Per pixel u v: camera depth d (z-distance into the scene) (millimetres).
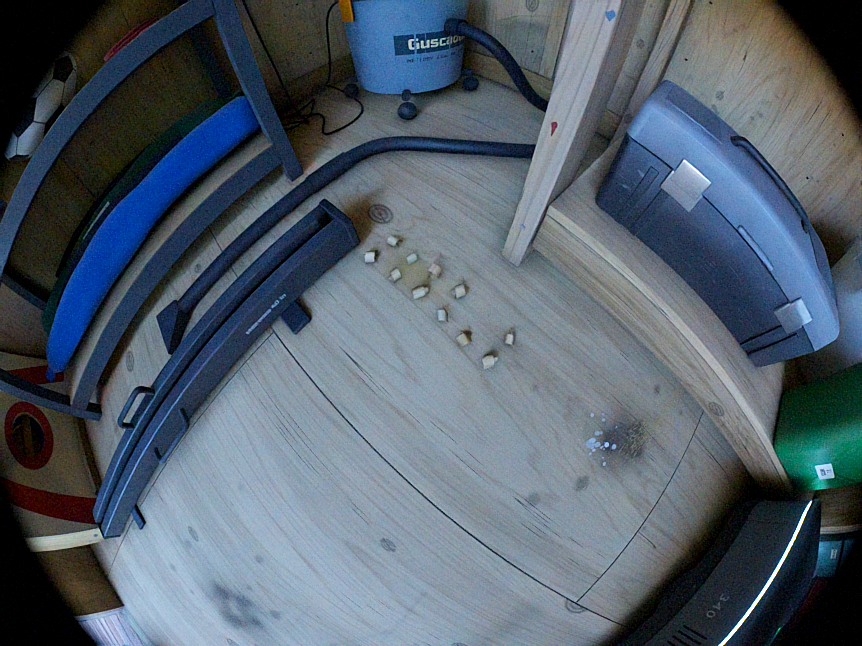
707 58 236
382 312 462
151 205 342
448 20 413
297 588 303
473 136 615
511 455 389
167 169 337
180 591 248
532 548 338
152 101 319
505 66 487
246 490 359
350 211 533
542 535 345
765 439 230
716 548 250
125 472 274
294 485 368
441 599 309
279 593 295
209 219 451
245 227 530
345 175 570
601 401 412
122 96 221
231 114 378
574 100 197
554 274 486
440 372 430
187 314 458
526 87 545
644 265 315
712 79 270
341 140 618
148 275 386
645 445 384
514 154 568
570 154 263
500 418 408
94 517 193
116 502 244
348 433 399
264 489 362
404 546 342
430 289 475
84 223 289
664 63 300
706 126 172
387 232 514
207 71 377
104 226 274
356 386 423
